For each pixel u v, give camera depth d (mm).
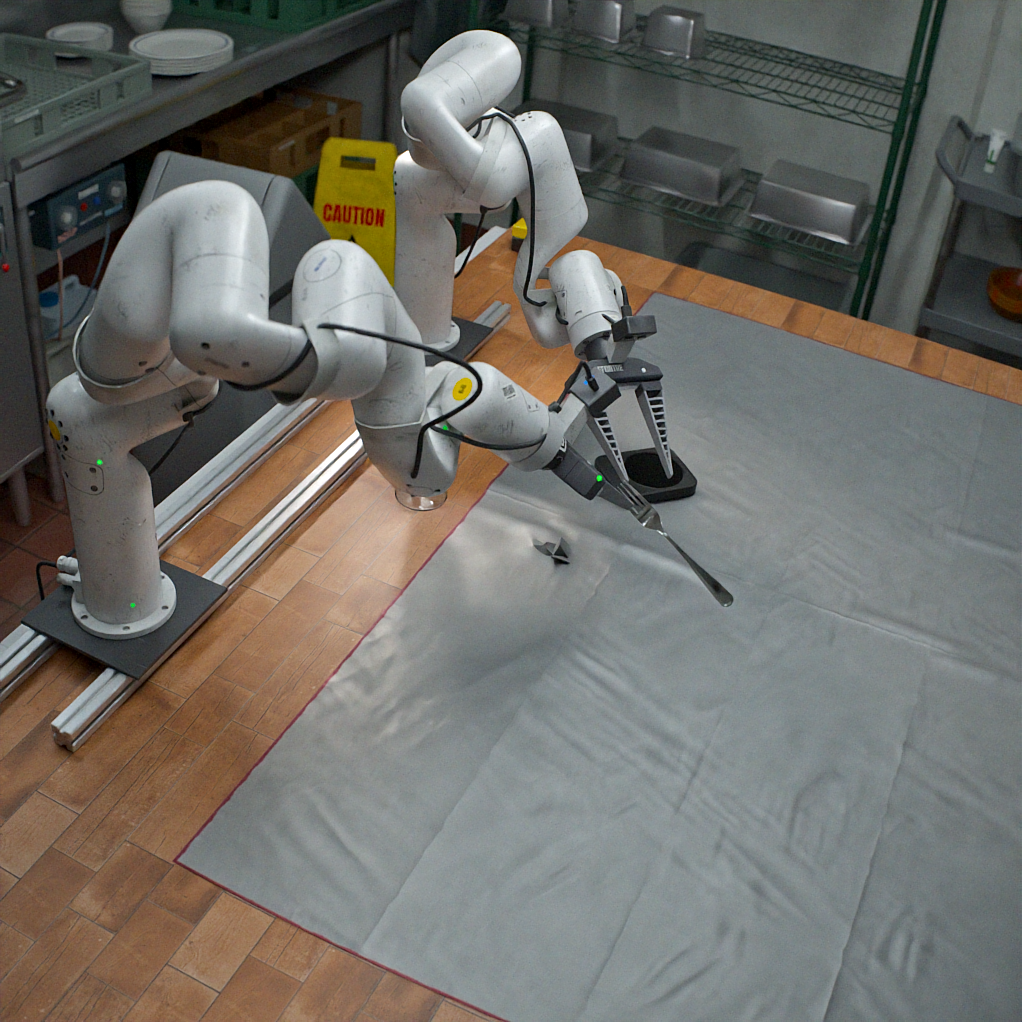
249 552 1535
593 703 1418
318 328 1029
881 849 1272
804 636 1539
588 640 1503
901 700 1458
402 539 1630
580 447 1836
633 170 3317
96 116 2644
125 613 1381
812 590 1613
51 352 2946
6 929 1103
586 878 1219
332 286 1068
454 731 1366
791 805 1315
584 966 1136
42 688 1358
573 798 1302
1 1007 1036
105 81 2629
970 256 3328
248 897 1165
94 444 1229
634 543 1658
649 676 1461
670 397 1973
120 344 1095
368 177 3357
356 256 1090
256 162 3359
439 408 1311
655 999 1111
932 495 1816
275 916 1152
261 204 2477
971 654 1532
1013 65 3026
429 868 1214
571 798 1302
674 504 1742
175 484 2831
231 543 1594
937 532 1741
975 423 2000
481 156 1479
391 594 1542
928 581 1648
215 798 1260
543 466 1349
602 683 1445
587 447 1838
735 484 1794
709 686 1455
